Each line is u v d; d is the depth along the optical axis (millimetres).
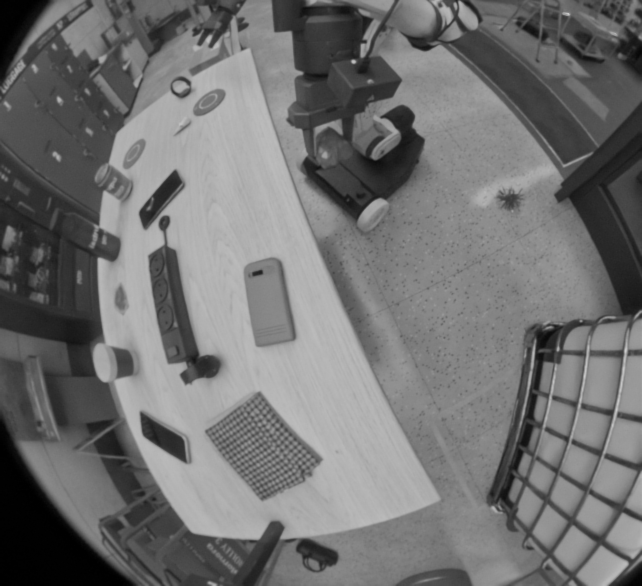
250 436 311
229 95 546
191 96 561
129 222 439
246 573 104
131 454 905
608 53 2711
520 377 1189
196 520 236
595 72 2235
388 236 1435
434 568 744
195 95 561
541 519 499
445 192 1518
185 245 422
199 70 1070
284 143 1634
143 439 292
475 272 1376
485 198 1511
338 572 736
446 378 1212
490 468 1033
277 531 237
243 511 267
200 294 395
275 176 462
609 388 564
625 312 1238
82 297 908
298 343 376
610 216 1204
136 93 2071
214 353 365
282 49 2045
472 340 1269
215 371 346
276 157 475
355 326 1295
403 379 1215
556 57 2065
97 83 1198
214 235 427
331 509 285
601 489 338
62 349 789
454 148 1620
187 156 487
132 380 333
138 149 504
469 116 1720
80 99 889
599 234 1349
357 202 1261
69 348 880
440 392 1191
